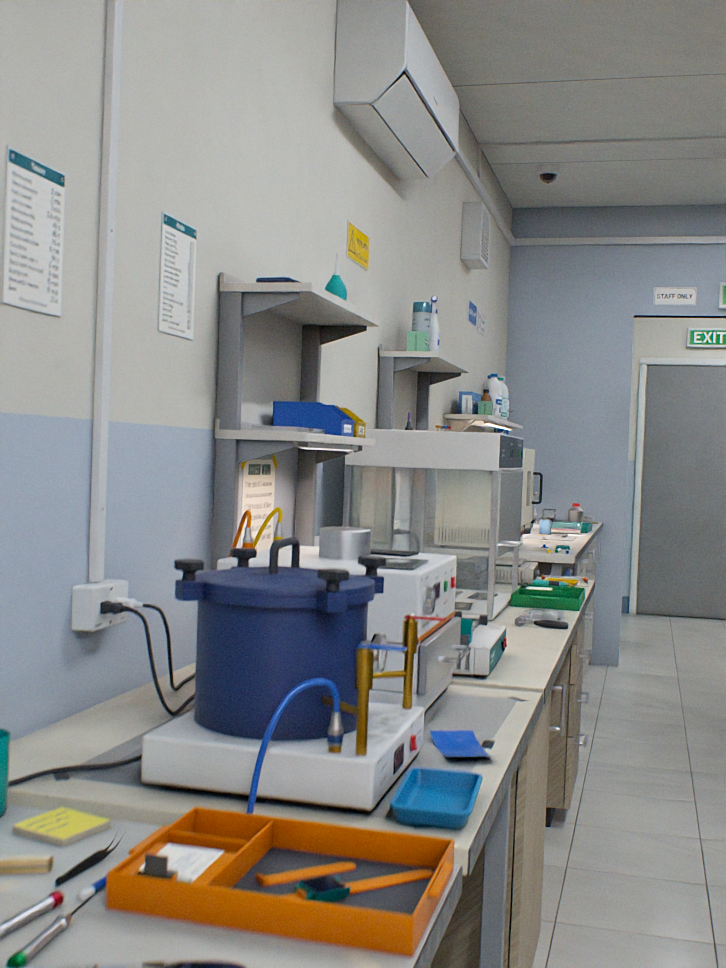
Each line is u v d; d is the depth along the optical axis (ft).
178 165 6.601
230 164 7.398
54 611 5.433
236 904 3.160
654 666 21.391
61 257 5.329
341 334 8.931
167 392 6.596
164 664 6.722
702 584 28.406
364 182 10.767
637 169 18.448
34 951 2.925
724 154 17.343
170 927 3.165
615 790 13.148
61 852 3.714
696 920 9.431
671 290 20.896
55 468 5.384
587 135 16.646
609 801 12.707
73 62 5.370
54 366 5.333
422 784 4.594
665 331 28.520
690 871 10.580
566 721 11.628
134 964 2.893
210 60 6.992
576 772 12.728
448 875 3.387
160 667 6.668
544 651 8.037
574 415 21.418
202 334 7.069
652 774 13.887
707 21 12.171
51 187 5.211
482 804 4.413
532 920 7.758
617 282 21.161
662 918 9.450
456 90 14.839
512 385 21.716
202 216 6.984
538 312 21.559
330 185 9.662
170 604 6.771
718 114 15.385
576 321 21.374
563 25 12.463
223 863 3.419
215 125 7.119
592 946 8.851
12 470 5.019
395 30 9.457
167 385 6.592
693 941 9.014
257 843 3.661
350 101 9.575
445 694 6.451
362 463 9.638
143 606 5.785
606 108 15.336
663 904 9.756
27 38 4.971
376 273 11.384
